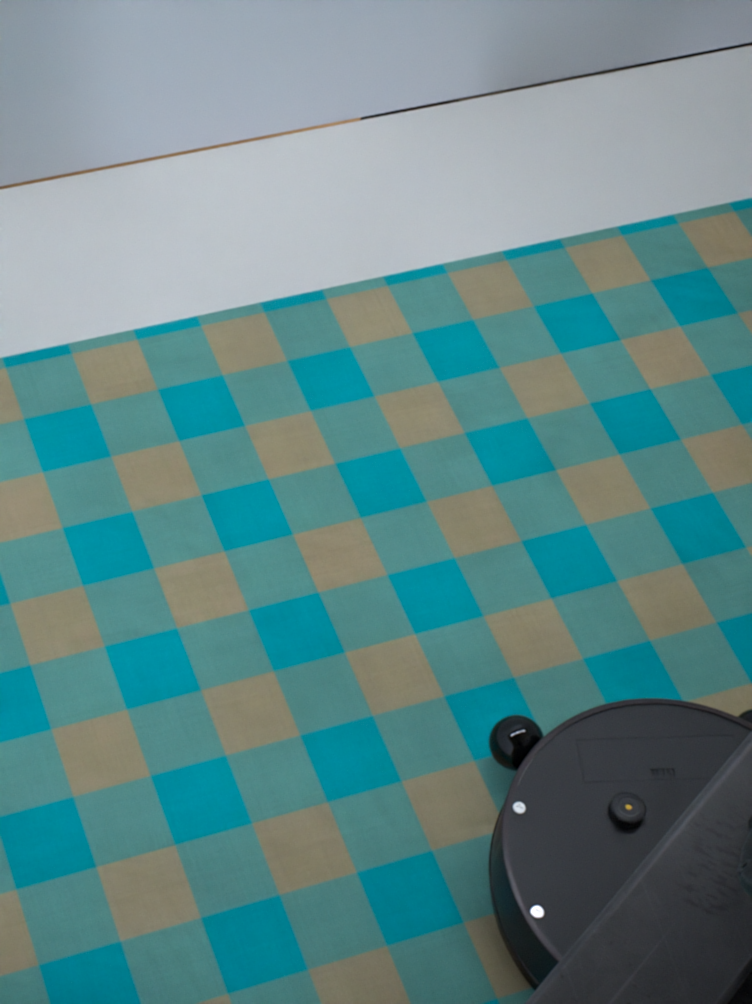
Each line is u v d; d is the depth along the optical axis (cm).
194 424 89.8
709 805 44.0
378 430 90.2
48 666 81.4
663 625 84.5
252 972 73.7
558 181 101.3
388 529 86.8
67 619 82.9
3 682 80.8
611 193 101.0
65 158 98.6
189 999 72.9
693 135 104.1
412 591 84.8
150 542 85.6
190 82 97.5
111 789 78.1
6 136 96.3
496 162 101.9
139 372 91.5
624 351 94.1
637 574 86.0
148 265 96.0
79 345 92.4
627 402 92.1
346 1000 73.2
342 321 94.3
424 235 98.3
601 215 99.9
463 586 85.1
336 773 79.1
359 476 88.5
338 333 93.8
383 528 86.8
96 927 74.4
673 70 107.2
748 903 42.6
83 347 92.3
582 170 101.9
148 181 99.6
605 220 99.7
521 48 103.4
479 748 80.2
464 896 76.1
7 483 87.1
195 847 76.7
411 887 76.2
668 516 88.1
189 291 95.1
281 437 89.6
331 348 93.2
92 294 94.6
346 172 100.8
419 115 103.8
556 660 83.0
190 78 97.3
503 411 91.4
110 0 92.0
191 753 79.3
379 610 84.1
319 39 98.2
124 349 92.4
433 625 83.8
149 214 98.1
